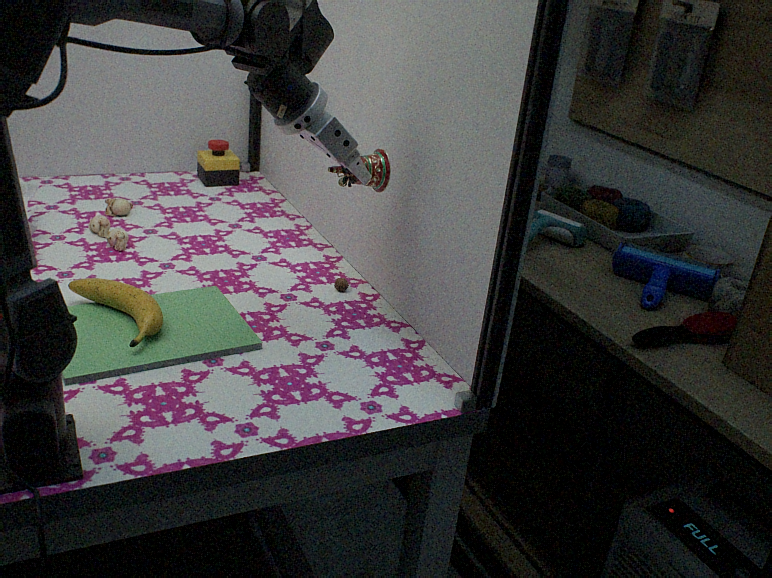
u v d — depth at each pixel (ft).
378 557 6.025
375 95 3.434
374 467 2.720
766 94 4.659
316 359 2.997
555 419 6.810
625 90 5.729
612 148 6.001
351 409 2.708
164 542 5.922
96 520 2.299
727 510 4.333
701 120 5.126
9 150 1.885
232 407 2.641
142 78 4.644
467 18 2.698
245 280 3.587
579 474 6.112
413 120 3.135
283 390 2.772
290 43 2.620
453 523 3.052
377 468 2.729
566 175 6.159
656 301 4.204
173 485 2.329
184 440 2.446
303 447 2.492
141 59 4.594
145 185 4.676
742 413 3.318
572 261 4.780
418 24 3.018
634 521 4.277
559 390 6.920
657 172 5.606
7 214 1.928
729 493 4.291
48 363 2.113
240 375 2.833
